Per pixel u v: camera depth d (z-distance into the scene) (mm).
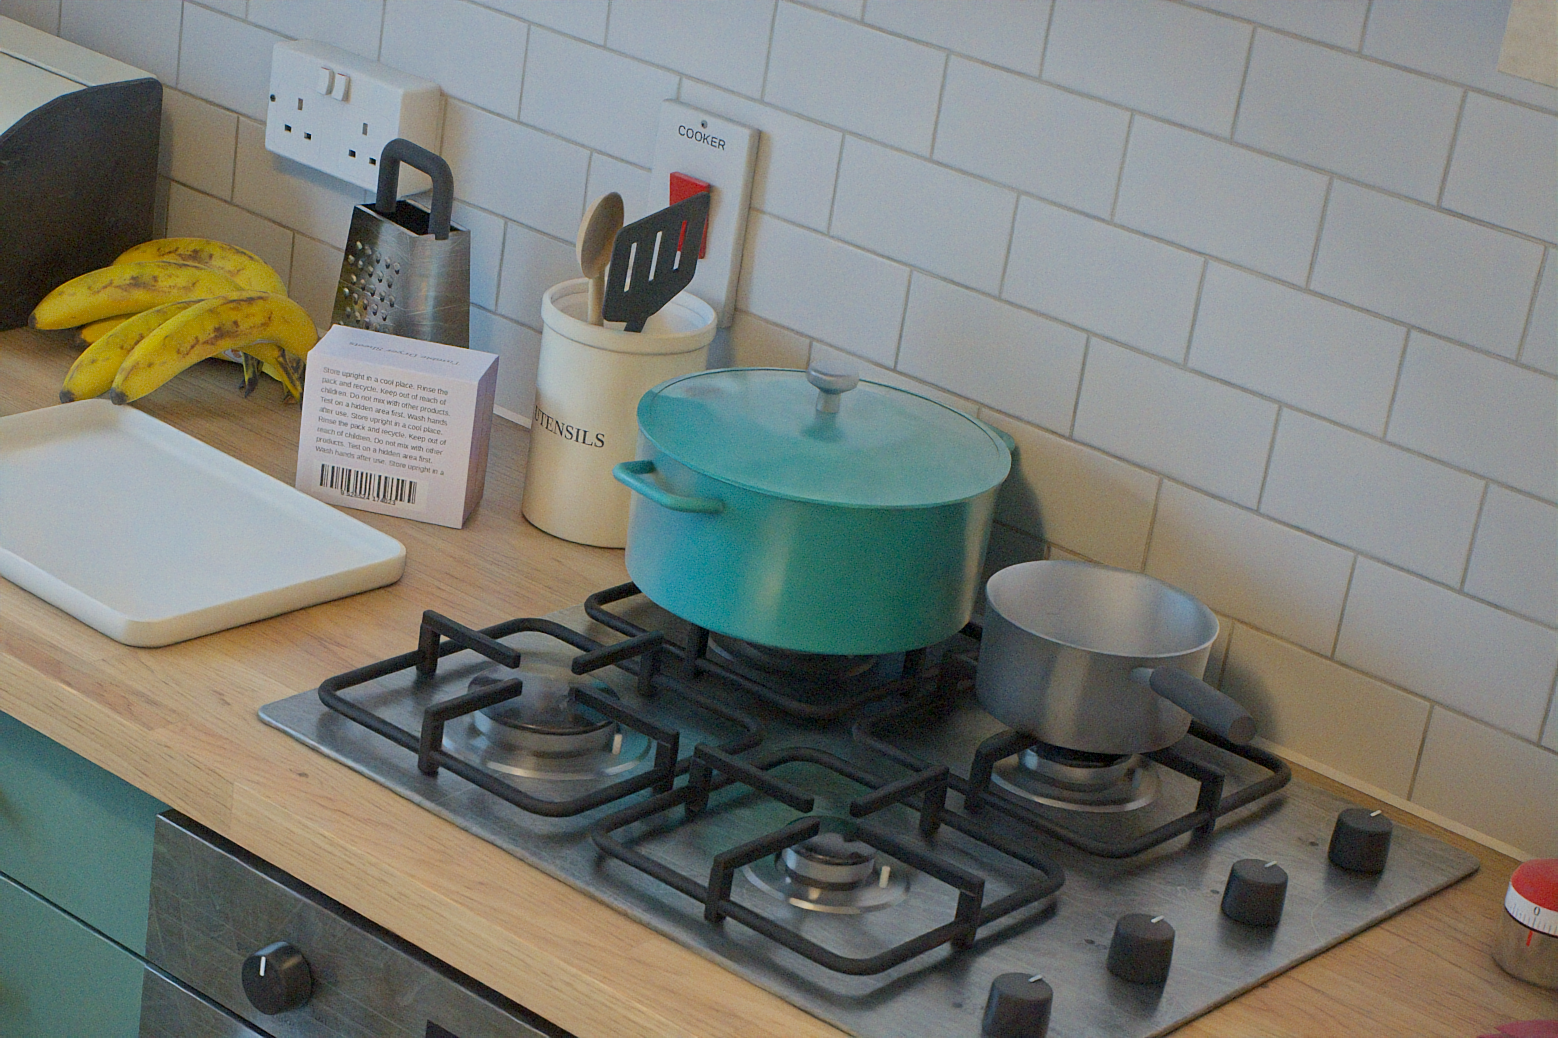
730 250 2587
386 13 2781
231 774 2193
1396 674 2309
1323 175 2254
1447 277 2212
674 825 2182
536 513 2597
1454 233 2202
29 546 2461
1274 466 2333
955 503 2303
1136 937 2054
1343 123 2235
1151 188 2343
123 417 2678
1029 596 2323
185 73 2957
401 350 2578
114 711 2255
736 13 2543
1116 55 2336
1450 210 2199
